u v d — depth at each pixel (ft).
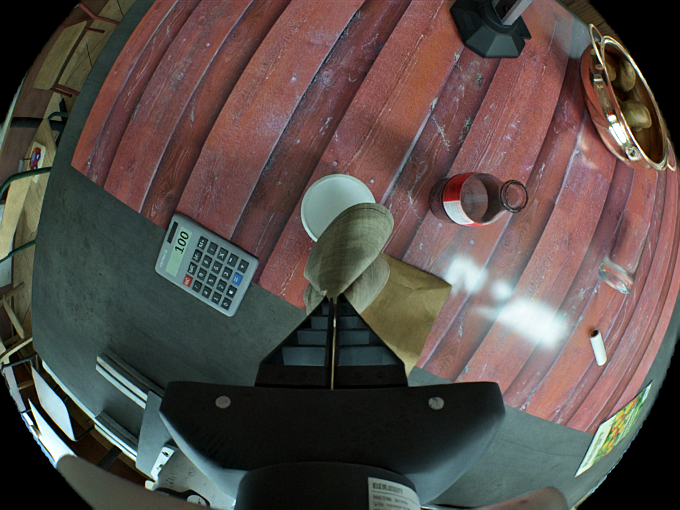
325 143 1.428
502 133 1.355
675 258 1.299
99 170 1.527
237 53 1.389
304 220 1.242
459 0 1.211
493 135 1.361
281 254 1.512
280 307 1.558
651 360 1.427
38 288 1.713
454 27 1.291
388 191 1.437
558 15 1.184
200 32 1.380
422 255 1.465
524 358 1.498
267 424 0.335
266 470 0.262
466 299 1.478
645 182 1.282
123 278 1.612
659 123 0.897
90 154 1.519
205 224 1.520
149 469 1.669
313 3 1.324
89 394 1.797
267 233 1.503
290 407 0.361
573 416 1.531
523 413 1.555
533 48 1.261
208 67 1.408
